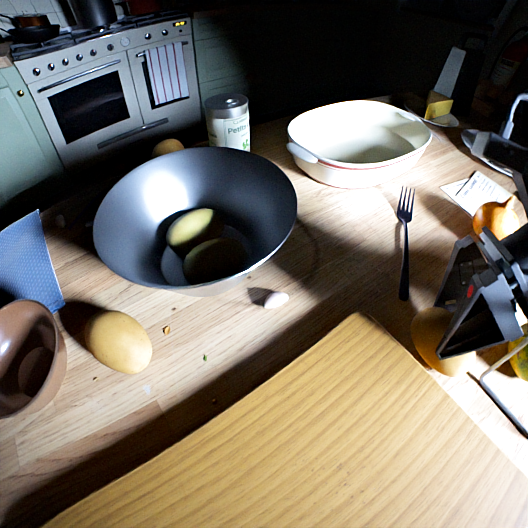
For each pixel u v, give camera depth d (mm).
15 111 1159
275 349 323
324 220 439
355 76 2356
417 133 552
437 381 297
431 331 287
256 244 389
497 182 527
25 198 1527
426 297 362
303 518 204
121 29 1264
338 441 244
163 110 1732
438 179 514
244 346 325
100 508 199
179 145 491
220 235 396
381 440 242
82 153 1613
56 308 345
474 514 193
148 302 356
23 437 247
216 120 449
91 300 356
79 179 1773
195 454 236
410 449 235
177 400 289
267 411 261
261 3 1488
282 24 1658
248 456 237
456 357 268
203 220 370
